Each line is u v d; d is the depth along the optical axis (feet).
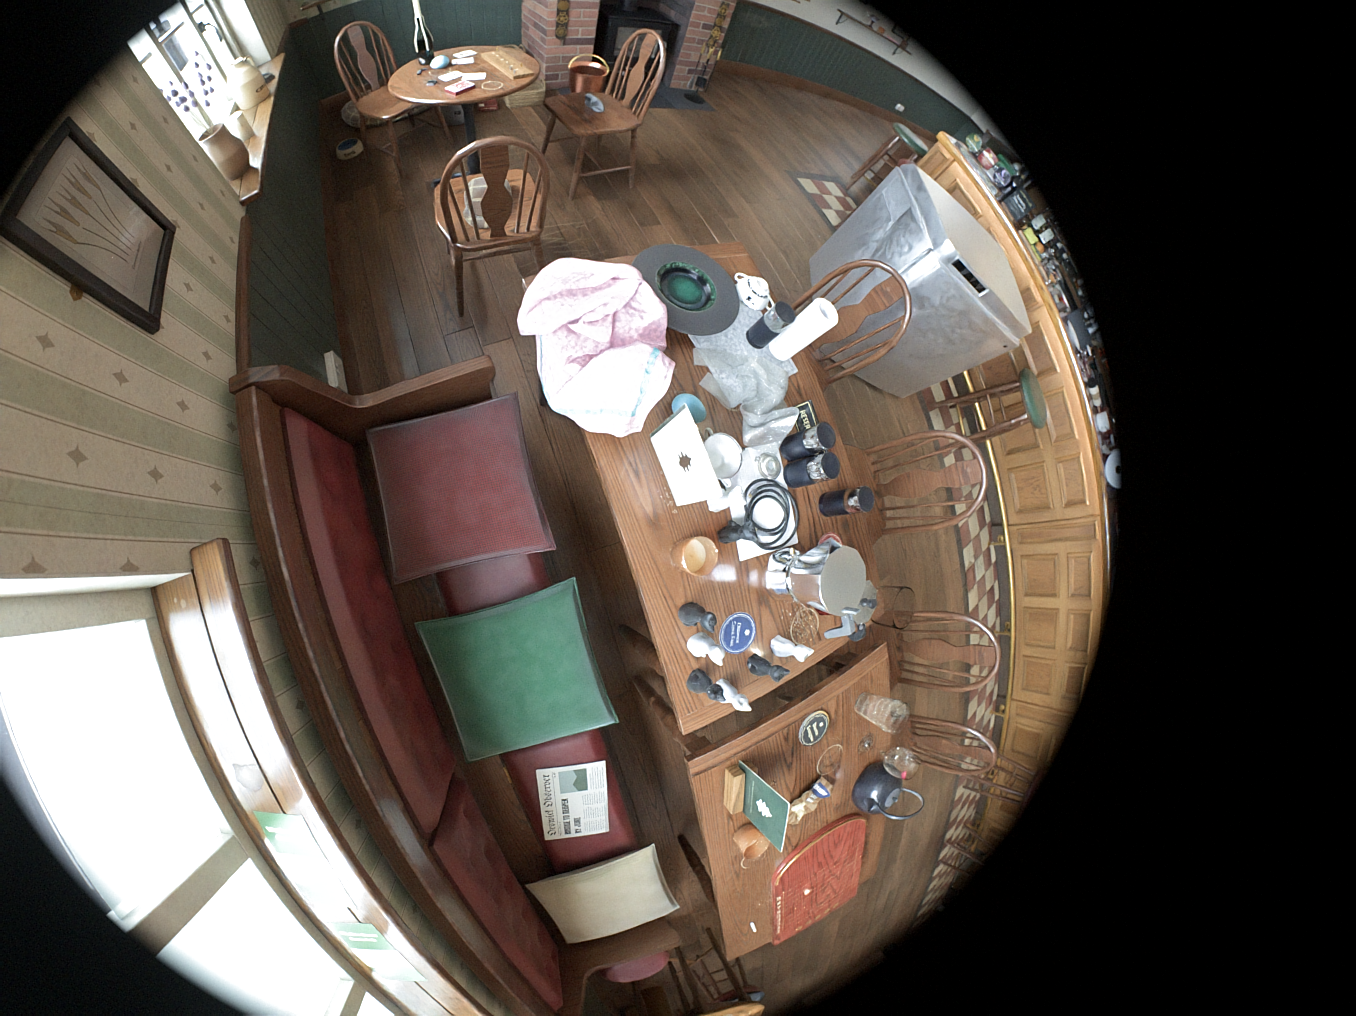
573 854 3.031
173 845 0.849
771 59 5.864
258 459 1.932
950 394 5.338
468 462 3.120
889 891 3.669
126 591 1.245
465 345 5.294
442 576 3.430
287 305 3.293
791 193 5.892
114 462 1.087
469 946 1.509
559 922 2.583
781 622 2.471
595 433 2.642
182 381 1.637
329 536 2.348
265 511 1.895
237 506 1.956
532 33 5.036
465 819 2.515
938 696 4.509
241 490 2.037
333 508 2.553
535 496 3.247
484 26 5.017
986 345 2.840
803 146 6.229
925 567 4.873
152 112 1.039
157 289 1.369
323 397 2.527
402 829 1.763
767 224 5.715
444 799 2.346
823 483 2.605
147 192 1.224
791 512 2.574
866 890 3.787
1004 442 4.345
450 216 3.416
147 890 0.549
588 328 2.624
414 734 2.446
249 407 1.971
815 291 3.391
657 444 2.507
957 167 2.862
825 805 2.221
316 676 1.786
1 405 0.518
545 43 4.921
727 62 6.274
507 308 5.373
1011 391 3.493
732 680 2.419
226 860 1.007
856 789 2.122
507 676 2.904
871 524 3.527
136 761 0.948
